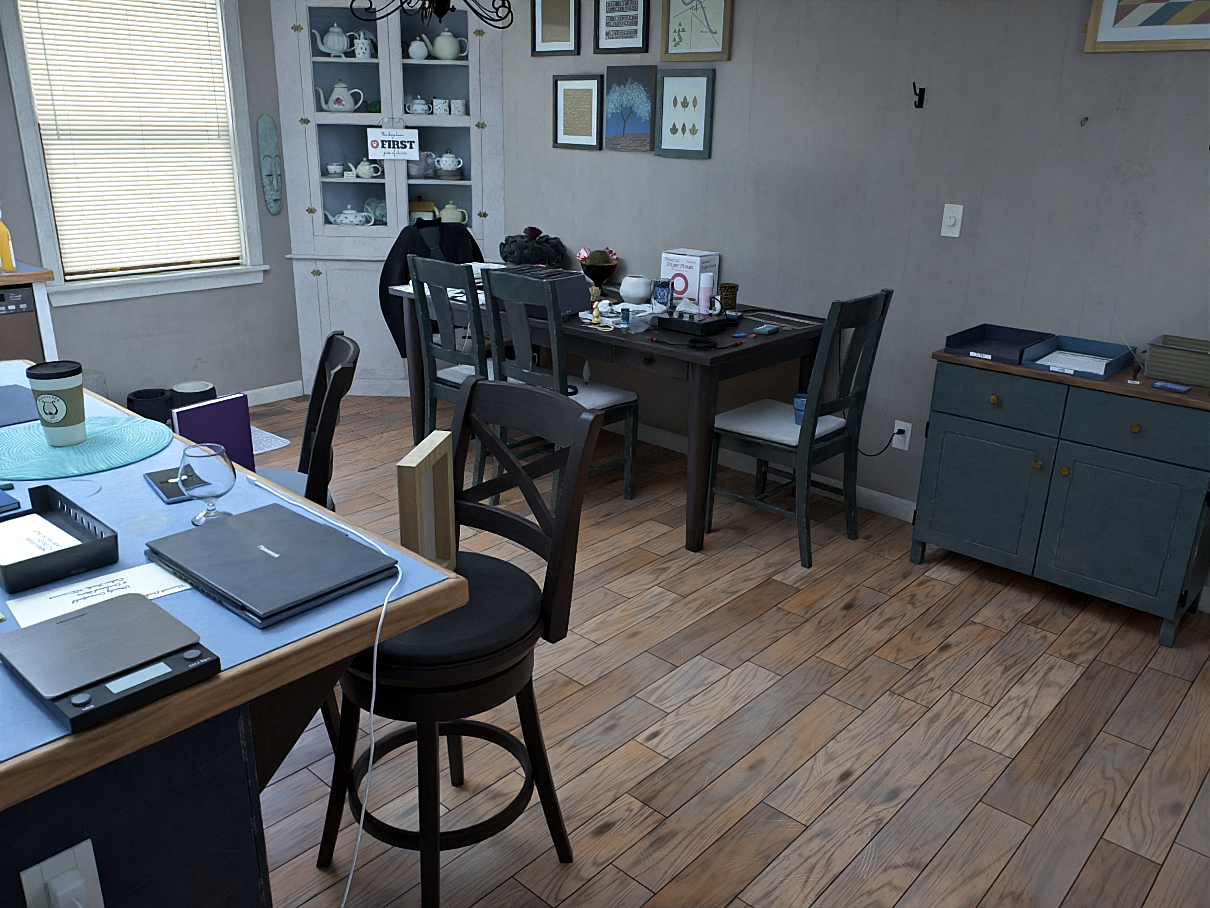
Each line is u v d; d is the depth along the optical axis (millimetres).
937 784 2350
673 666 2828
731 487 4210
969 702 2687
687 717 2589
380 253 5157
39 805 993
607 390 3918
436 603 1305
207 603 1249
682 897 1991
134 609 1170
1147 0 2927
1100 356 3227
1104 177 3131
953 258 3528
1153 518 2913
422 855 1784
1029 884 2047
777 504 4037
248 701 1219
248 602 1208
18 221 4165
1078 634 3061
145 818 1088
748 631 3030
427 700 1711
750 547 3625
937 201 3518
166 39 4448
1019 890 2031
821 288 3924
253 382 5177
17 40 3987
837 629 3055
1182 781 2383
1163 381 2897
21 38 3992
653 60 4217
